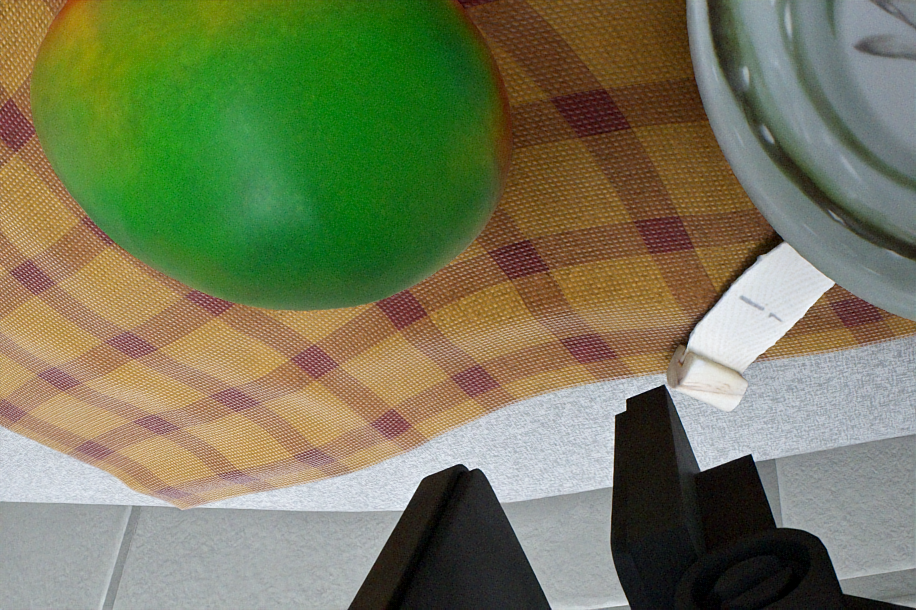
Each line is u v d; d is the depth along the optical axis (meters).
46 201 0.204
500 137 0.100
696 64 0.109
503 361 0.238
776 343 0.201
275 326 0.242
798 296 0.176
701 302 0.194
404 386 0.259
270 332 0.245
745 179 0.107
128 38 0.091
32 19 0.148
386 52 0.087
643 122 0.151
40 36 0.153
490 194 0.102
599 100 0.148
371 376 0.256
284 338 0.247
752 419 0.236
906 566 0.271
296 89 0.085
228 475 0.326
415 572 0.082
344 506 0.343
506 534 0.103
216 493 0.349
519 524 0.406
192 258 0.098
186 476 0.335
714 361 0.203
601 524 0.376
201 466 0.326
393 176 0.090
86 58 0.096
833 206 0.100
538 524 0.399
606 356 0.225
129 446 0.326
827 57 0.096
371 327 0.234
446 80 0.090
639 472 0.071
